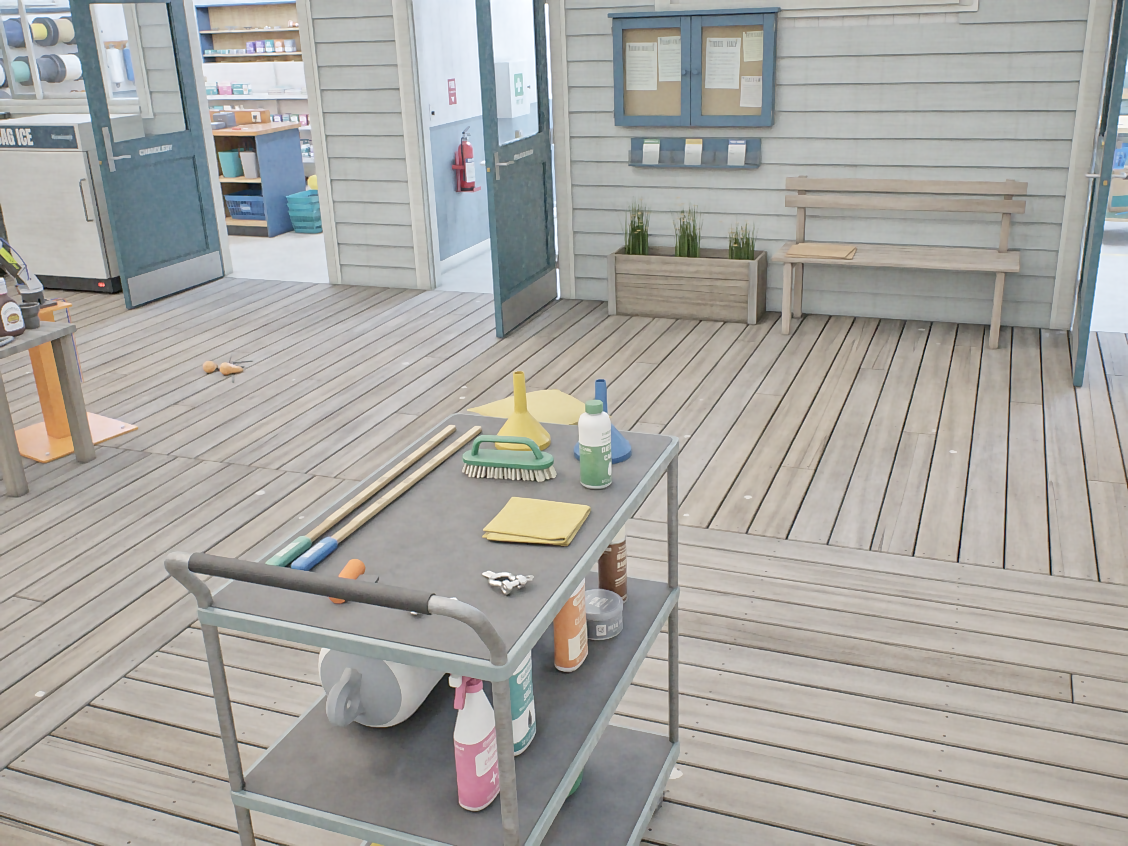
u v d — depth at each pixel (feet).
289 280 26.254
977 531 12.804
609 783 8.084
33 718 10.049
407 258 24.812
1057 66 18.773
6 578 12.621
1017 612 11.121
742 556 12.448
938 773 8.882
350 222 25.011
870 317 21.418
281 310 23.622
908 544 12.572
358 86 23.746
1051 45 18.684
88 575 12.657
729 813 8.549
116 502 14.509
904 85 19.779
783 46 20.281
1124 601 11.241
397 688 6.307
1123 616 10.972
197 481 15.059
